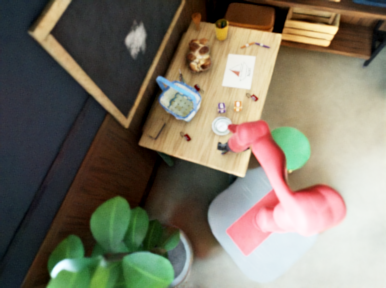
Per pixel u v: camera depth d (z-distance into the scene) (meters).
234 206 1.212
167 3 1.111
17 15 0.502
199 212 1.510
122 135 1.056
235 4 1.845
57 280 0.445
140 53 1.000
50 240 0.782
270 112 1.694
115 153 1.040
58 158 0.720
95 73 0.768
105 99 0.839
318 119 1.629
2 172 0.566
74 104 0.732
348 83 1.697
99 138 0.891
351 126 1.582
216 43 1.329
